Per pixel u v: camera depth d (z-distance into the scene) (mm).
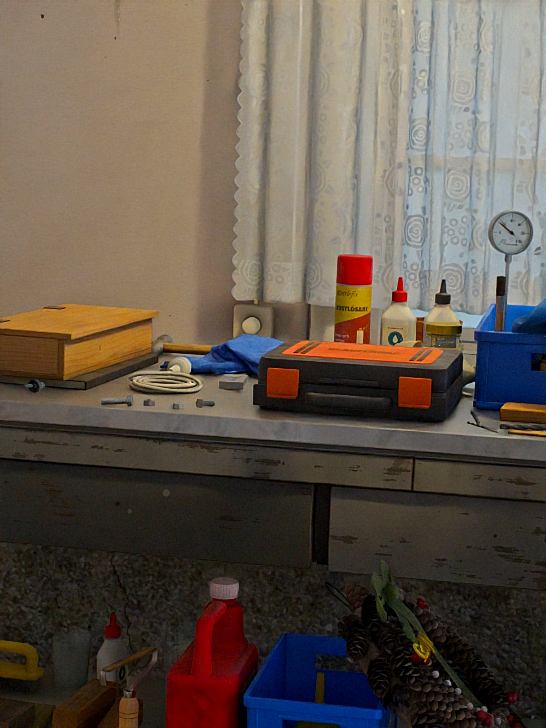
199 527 3304
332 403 2516
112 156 3639
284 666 2930
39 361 2692
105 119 3631
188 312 3653
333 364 2537
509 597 3601
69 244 3687
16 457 3353
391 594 2721
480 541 3194
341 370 2533
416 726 2581
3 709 2835
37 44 3639
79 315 2904
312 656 2925
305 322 3604
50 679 3160
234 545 3295
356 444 2470
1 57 3660
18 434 3346
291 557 3274
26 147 3676
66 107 3645
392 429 2457
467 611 3623
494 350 2624
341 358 2568
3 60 3660
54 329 2710
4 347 2708
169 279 3652
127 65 3606
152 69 3596
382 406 2502
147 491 3316
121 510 3332
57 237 3690
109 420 2542
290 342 2735
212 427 2511
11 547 3819
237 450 3259
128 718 2699
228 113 3576
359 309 3016
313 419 2508
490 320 2897
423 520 3211
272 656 2807
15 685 3087
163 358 3069
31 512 3372
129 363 2893
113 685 2941
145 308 3672
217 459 3269
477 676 2811
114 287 3680
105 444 3312
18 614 3837
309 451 3230
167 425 2525
